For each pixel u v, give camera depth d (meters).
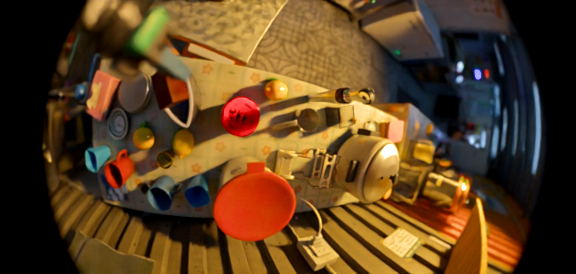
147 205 0.340
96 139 0.205
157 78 0.196
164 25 0.066
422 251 0.386
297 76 1.331
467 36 2.510
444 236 0.442
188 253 0.304
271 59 1.192
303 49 1.293
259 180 0.333
